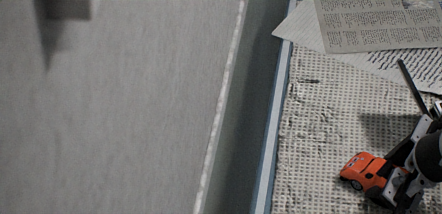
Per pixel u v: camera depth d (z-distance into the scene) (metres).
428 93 1.394
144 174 0.801
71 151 0.570
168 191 0.929
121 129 0.699
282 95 1.396
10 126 0.459
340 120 1.355
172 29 0.868
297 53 1.461
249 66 1.633
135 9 0.708
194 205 1.116
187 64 0.972
